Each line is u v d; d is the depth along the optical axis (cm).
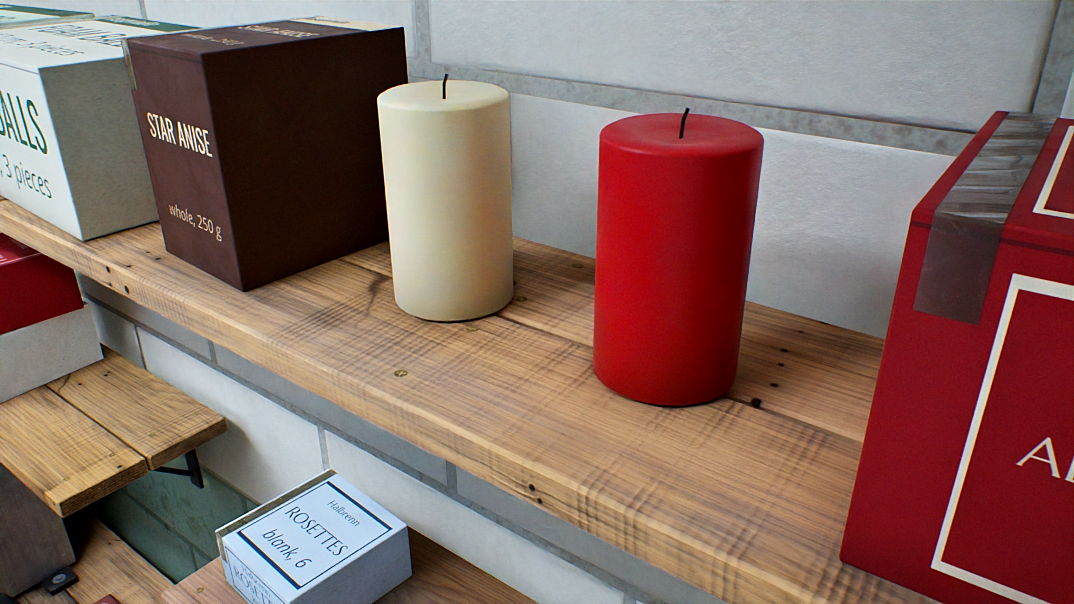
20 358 99.8
